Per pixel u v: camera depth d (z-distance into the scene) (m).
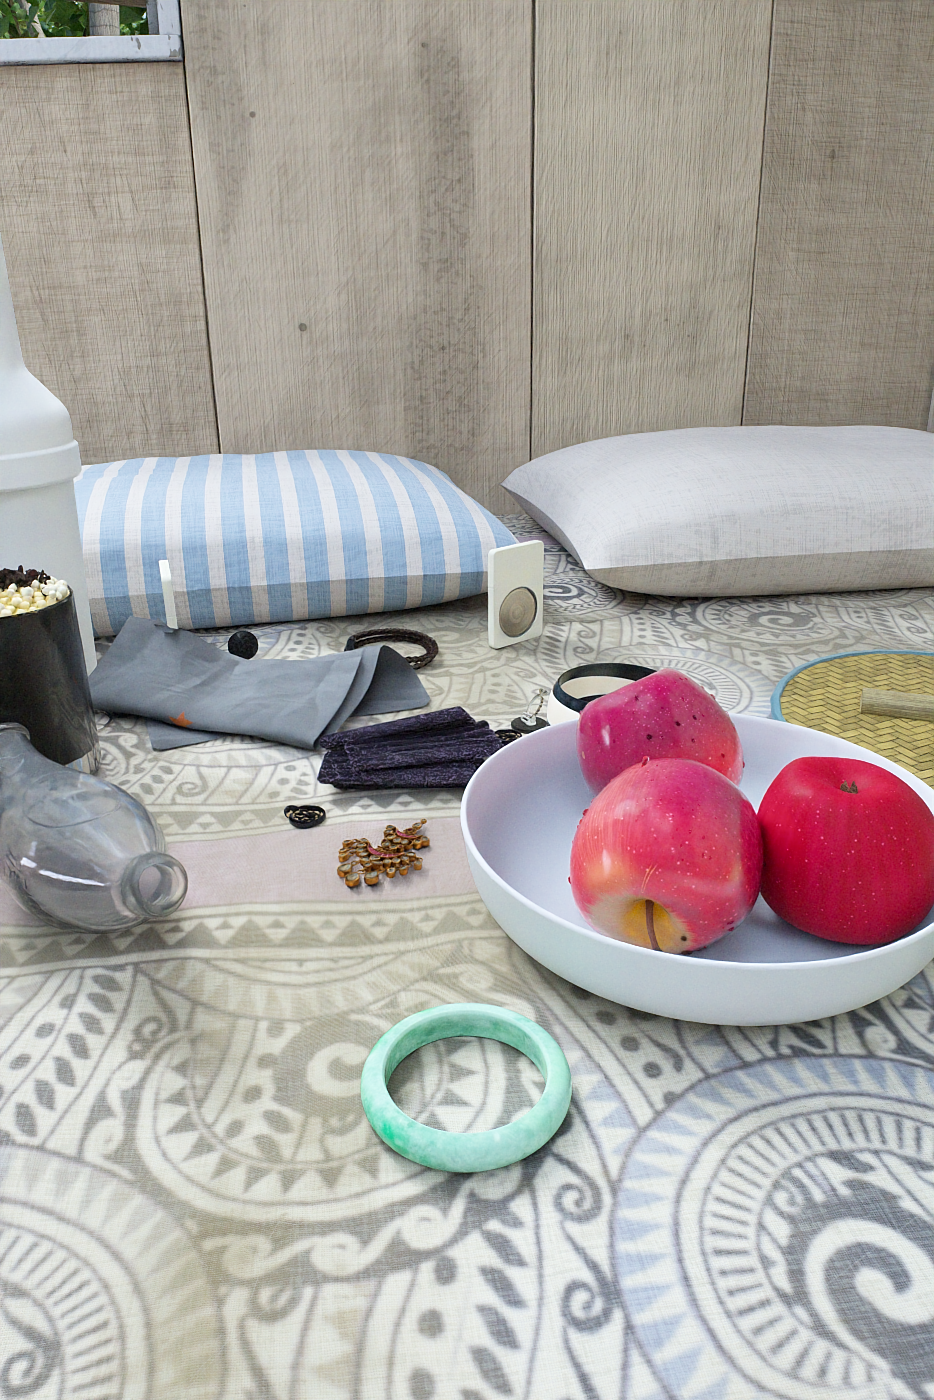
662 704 0.439
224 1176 0.306
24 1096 0.334
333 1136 0.318
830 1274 0.268
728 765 0.439
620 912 0.372
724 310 1.226
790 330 1.246
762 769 0.507
